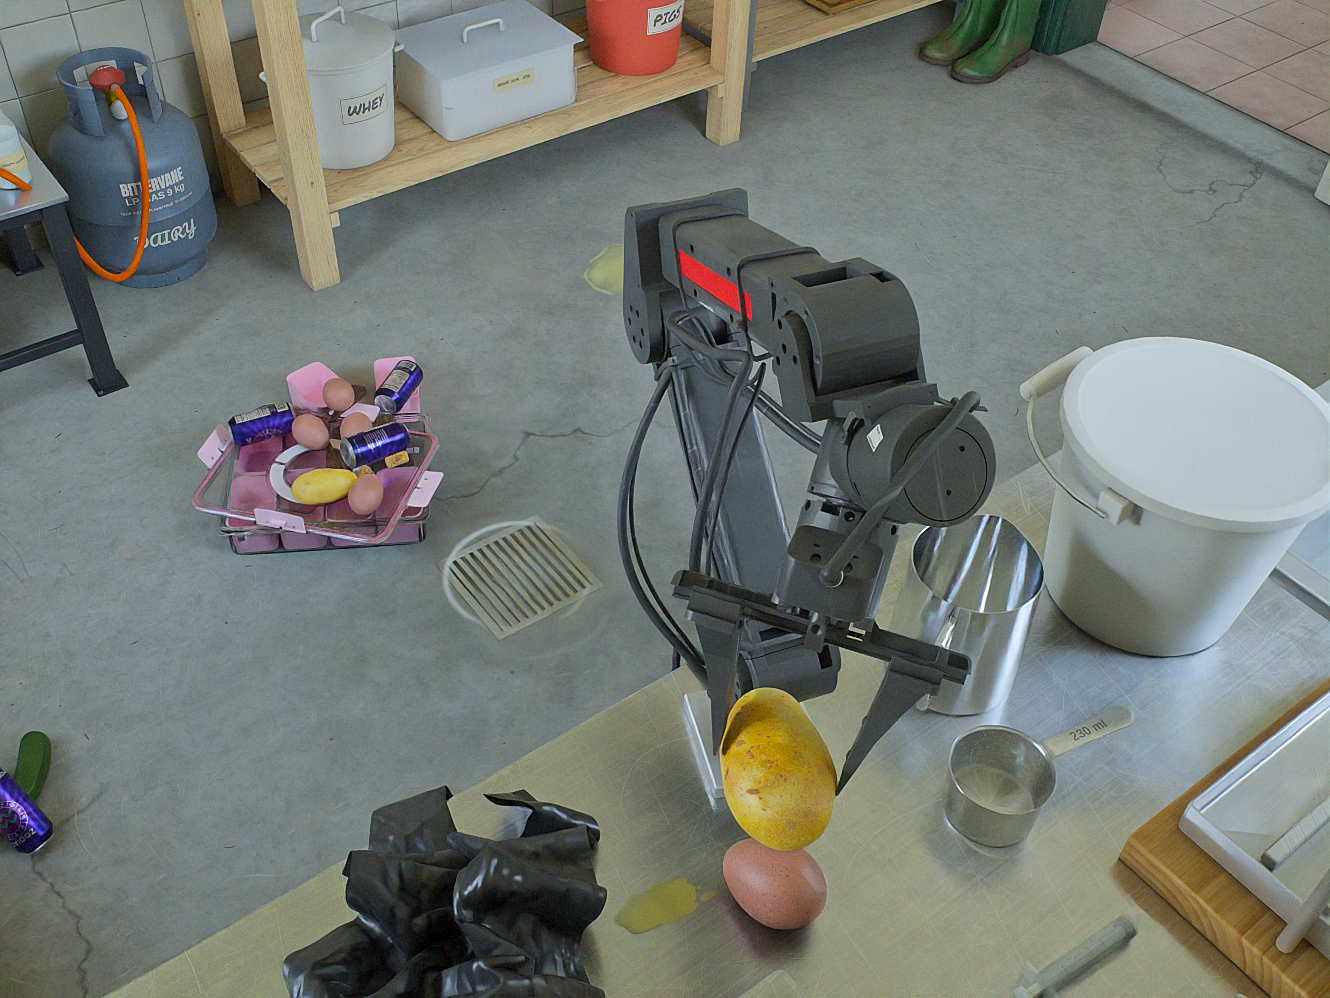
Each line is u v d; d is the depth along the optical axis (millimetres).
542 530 2484
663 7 3239
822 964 933
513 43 3105
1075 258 3192
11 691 2182
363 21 2943
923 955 941
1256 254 3230
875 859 994
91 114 2715
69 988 1828
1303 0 4303
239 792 2059
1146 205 3375
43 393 2717
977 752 1041
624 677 2244
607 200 3310
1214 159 3552
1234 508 996
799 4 3807
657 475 2602
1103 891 981
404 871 916
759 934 948
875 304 721
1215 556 1031
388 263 3085
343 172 2984
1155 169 3504
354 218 3215
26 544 2416
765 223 3257
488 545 2455
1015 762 1038
